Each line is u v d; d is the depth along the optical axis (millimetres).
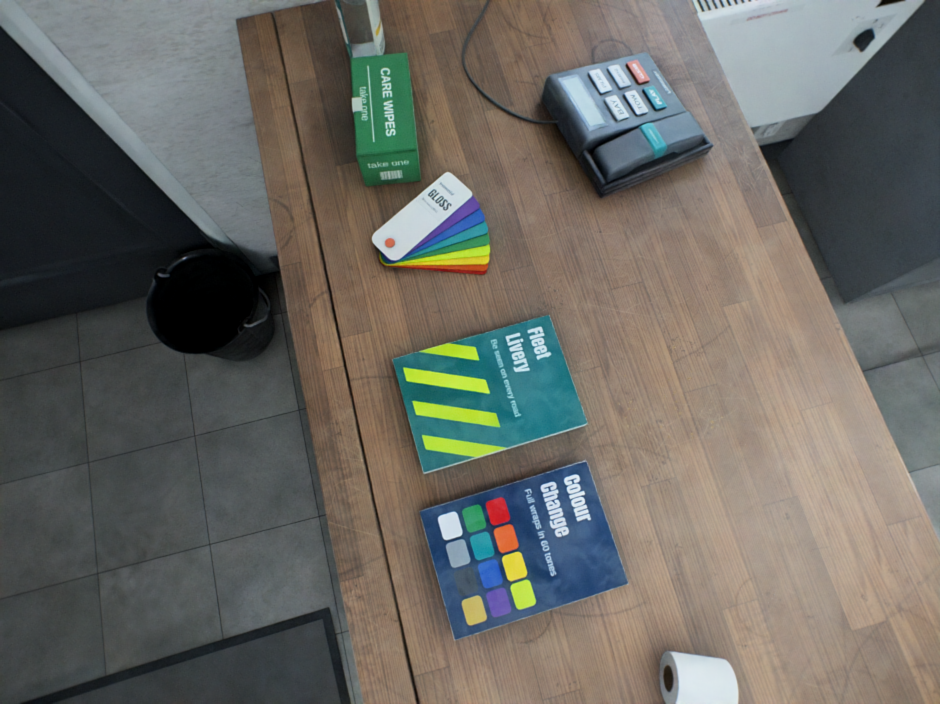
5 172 1055
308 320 680
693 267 702
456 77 776
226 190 1251
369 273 697
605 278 697
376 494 627
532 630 590
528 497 606
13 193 1113
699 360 670
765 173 739
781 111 1367
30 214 1185
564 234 713
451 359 646
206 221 1345
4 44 816
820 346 676
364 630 589
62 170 1091
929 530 620
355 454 638
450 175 713
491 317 683
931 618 596
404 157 675
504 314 684
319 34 794
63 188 1135
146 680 1388
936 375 1617
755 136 1580
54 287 1478
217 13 837
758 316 685
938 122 1268
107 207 1231
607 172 698
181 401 1582
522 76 777
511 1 812
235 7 836
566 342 675
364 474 633
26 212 1176
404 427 647
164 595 1446
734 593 601
